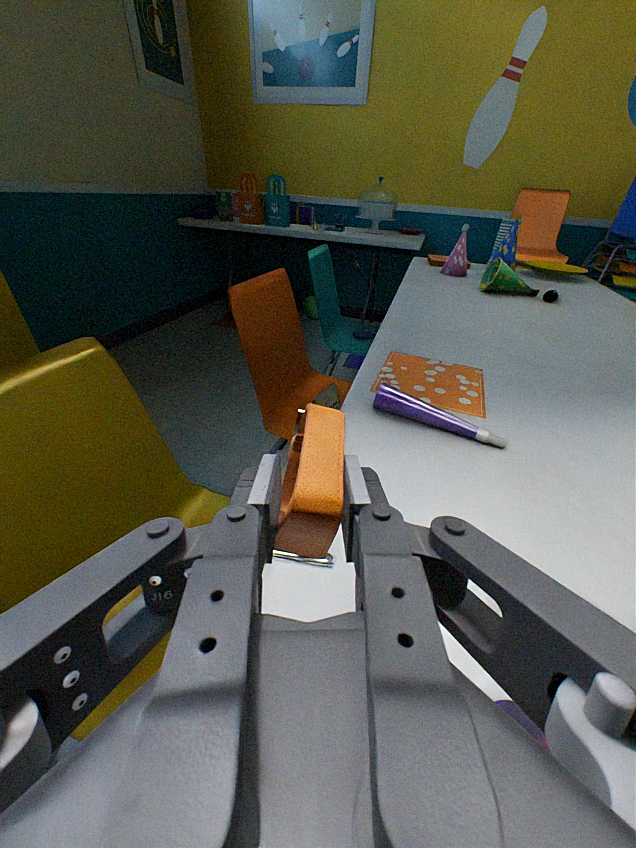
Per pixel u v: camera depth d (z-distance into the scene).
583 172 2.100
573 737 0.050
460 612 0.083
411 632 0.052
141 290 2.358
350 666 0.052
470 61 1.981
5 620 0.057
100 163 1.892
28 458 0.397
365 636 0.054
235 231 2.388
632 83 1.850
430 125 2.187
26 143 1.545
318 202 2.619
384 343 0.640
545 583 0.068
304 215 2.518
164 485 0.590
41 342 1.792
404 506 0.308
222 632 0.051
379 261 2.587
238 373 2.030
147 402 1.711
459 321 0.783
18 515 0.387
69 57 1.637
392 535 0.081
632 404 0.498
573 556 0.275
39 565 0.407
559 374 0.571
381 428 0.408
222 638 0.050
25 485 0.394
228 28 2.215
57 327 1.856
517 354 0.635
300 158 2.498
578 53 1.848
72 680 0.059
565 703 0.054
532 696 0.064
